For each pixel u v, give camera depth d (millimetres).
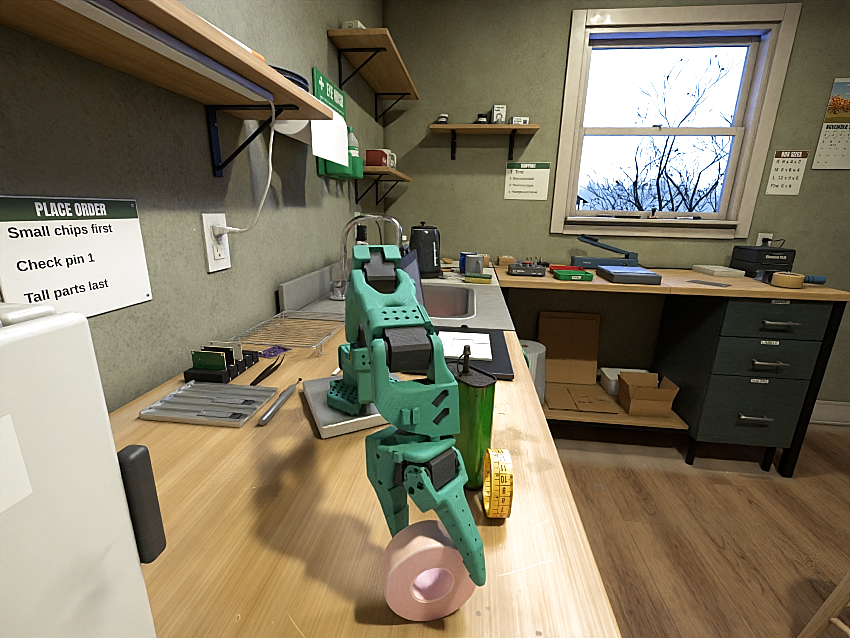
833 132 1927
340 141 1113
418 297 838
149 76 580
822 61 1863
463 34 2004
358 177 1461
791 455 1777
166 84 617
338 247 1525
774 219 2061
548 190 2151
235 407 564
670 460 1920
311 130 953
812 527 1525
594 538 1450
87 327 172
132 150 589
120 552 195
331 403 542
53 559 162
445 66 2051
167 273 669
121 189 574
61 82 484
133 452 199
